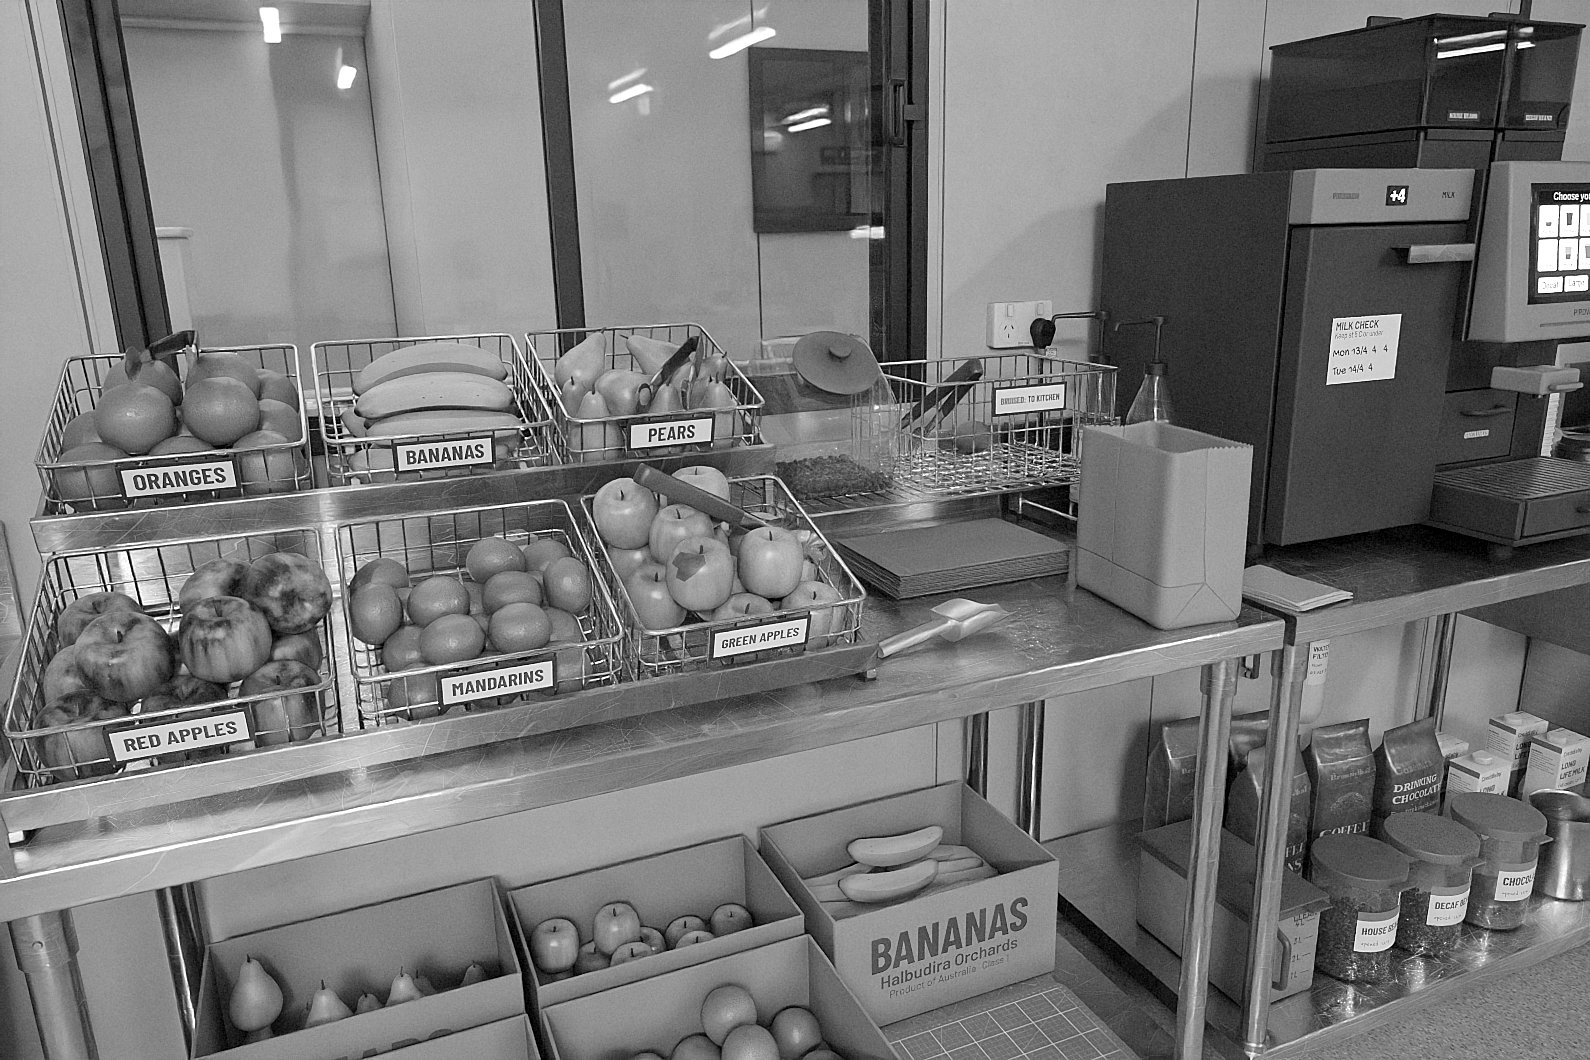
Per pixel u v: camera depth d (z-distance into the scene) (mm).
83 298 1378
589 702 1085
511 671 1039
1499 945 1831
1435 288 1586
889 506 1458
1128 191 1784
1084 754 2216
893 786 2047
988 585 1535
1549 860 1943
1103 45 1861
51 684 976
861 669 1209
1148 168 1953
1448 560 1600
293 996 1609
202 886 1600
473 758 1059
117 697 949
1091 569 1488
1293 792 1886
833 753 1978
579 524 1653
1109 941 1880
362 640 1089
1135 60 1892
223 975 1562
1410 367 1603
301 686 994
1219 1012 1691
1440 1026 1965
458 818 1013
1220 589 1358
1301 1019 1672
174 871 926
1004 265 1884
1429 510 1691
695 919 1806
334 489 1211
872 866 1892
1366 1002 1705
